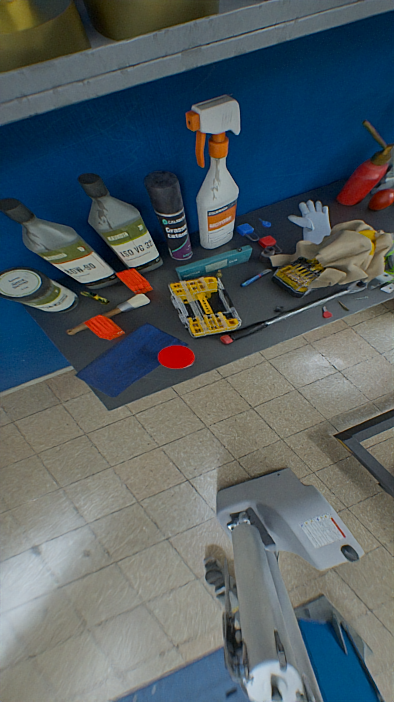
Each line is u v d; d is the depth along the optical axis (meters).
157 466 1.221
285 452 1.233
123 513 1.175
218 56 0.181
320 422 1.264
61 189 0.325
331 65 0.305
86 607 1.093
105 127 0.275
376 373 1.319
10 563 1.132
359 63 0.317
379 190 0.486
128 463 1.225
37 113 0.173
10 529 1.162
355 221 0.395
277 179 0.475
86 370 0.448
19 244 0.386
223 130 0.272
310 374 1.320
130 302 0.448
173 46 0.166
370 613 1.084
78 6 0.182
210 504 1.182
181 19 0.162
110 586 1.110
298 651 0.574
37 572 1.123
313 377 1.316
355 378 1.314
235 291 0.486
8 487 1.203
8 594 1.105
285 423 1.264
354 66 0.318
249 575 0.688
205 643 1.063
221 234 0.465
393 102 0.401
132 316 0.475
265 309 0.477
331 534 0.839
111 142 0.293
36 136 0.258
